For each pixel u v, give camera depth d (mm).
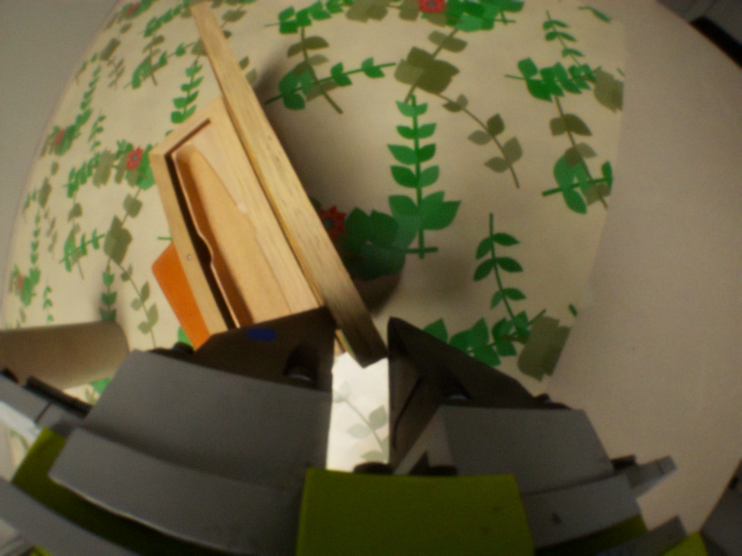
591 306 174
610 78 168
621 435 167
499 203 185
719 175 150
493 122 185
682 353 159
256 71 213
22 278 271
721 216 151
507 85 183
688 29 145
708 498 140
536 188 181
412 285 193
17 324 275
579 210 176
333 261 97
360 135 199
